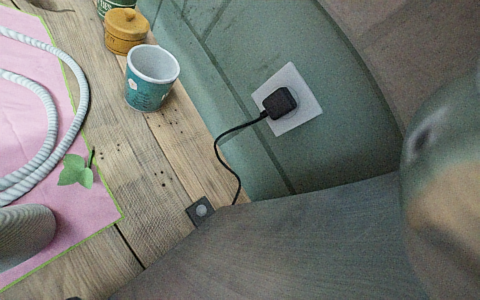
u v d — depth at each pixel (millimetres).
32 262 127
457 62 108
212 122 372
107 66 264
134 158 243
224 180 334
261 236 134
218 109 344
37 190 147
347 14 146
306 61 201
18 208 114
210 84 331
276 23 204
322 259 77
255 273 95
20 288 121
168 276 142
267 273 90
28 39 182
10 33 175
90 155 198
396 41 127
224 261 126
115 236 186
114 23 234
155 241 215
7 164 140
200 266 135
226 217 224
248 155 339
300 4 174
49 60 198
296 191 292
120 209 203
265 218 161
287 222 132
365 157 195
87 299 139
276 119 219
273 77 220
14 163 143
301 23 184
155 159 264
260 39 229
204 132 350
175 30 337
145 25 278
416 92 131
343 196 118
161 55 250
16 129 152
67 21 236
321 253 82
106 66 263
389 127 164
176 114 323
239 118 315
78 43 238
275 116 215
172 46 364
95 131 219
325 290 59
